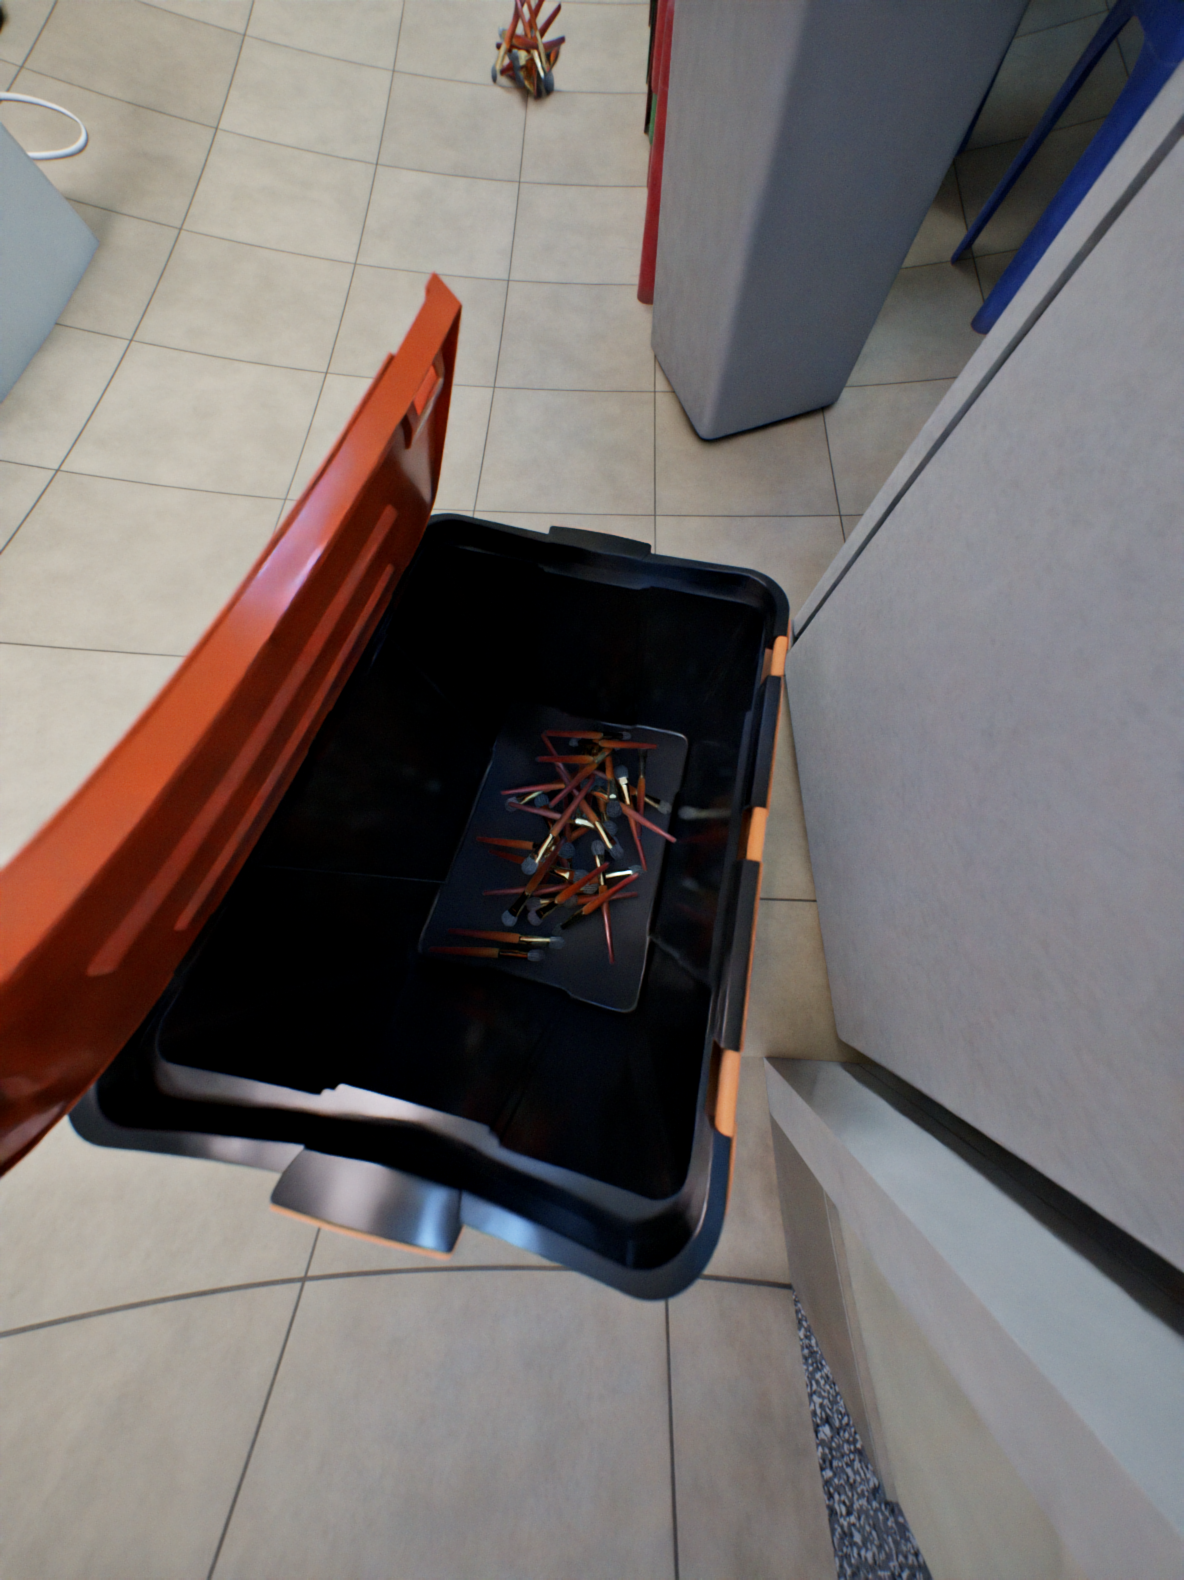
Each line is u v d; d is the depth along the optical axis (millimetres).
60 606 721
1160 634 215
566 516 807
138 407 882
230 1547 403
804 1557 397
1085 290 270
